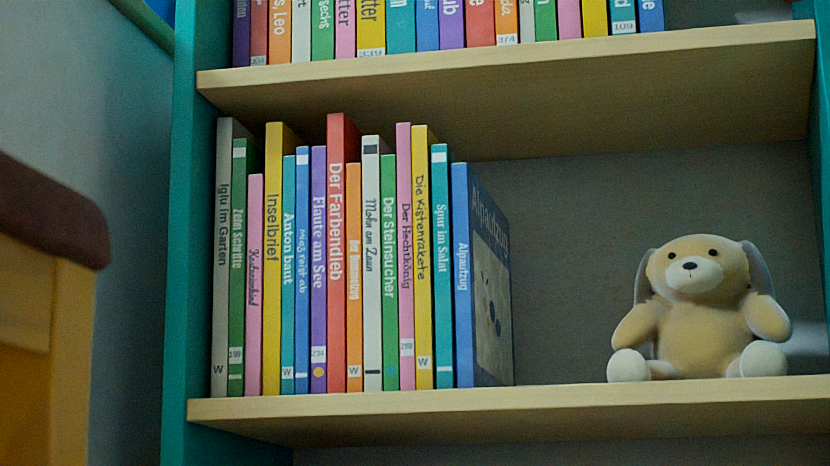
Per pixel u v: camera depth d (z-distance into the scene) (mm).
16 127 1094
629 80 1205
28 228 584
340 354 1154
